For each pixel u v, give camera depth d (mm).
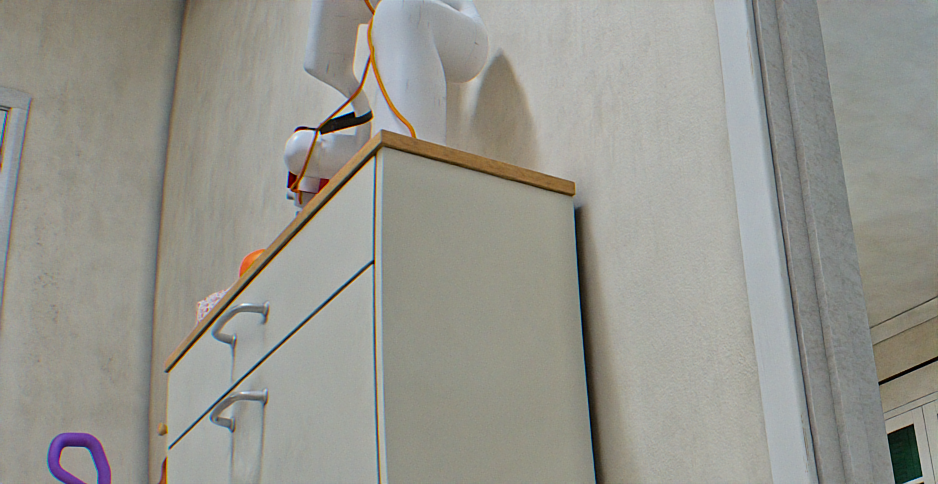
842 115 4942
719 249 1333
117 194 2838
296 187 1942
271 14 2540
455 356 1299
